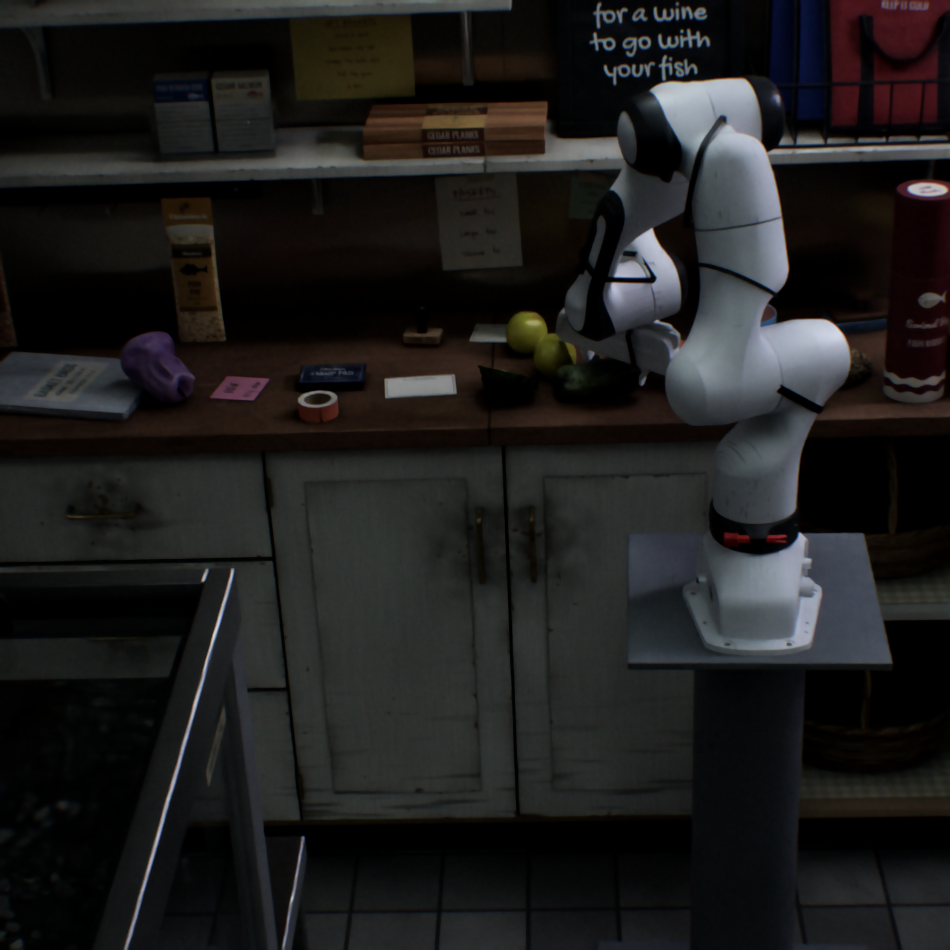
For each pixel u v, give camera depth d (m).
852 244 3.265
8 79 3.175
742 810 2.660
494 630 3.123
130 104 3.189
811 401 2.412
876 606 2.541
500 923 3.248
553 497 2.999
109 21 2.920
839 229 3.253
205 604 1.465
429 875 3.368
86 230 3.297
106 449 2.958
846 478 3.342
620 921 3.239
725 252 2.345
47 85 3.166
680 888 3.308
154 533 3.057
